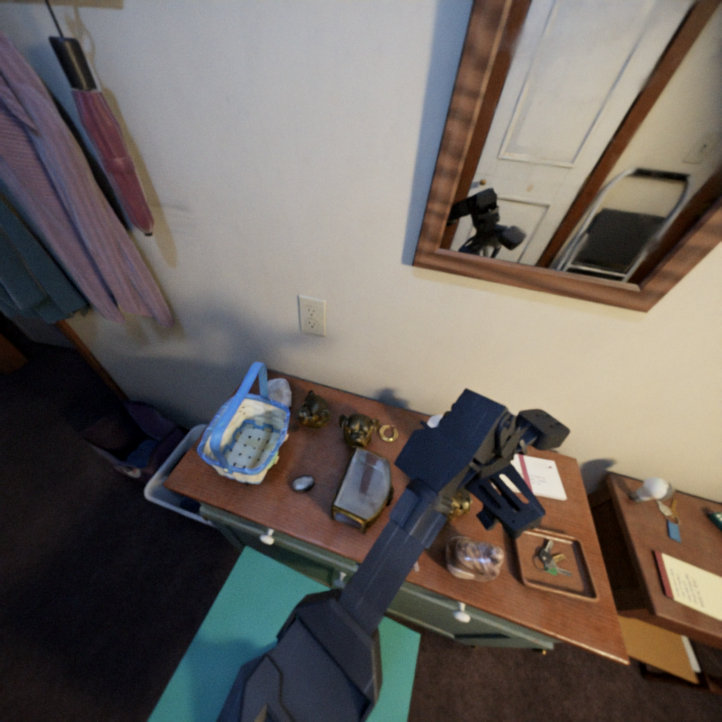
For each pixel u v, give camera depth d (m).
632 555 0.635
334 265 0.616
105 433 1.351
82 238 0.651
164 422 1.384
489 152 0.403
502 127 0.381
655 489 0.648
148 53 0.459
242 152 0.517
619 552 0.694
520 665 1.064
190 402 1.315
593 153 0.373
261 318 0.796
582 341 0.566
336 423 0.785
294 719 0.243
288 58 0.412
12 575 1.157
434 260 0.529
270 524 0.606
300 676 0.262
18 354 1.863
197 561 1.224
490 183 0.428
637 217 0.405
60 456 1.499
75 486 1.402
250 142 0.502
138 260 0.718
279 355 0.884
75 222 0.628
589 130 0.360
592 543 0.617
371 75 0.398
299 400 0.831
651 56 0.308
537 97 0.353
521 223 0.452
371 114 0.427
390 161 0.459
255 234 0.623
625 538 0.662
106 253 0.677
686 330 0.497
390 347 0.726
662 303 0.480
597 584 0.567
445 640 1.099
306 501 0.642
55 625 1.065
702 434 0.626
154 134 0.542
